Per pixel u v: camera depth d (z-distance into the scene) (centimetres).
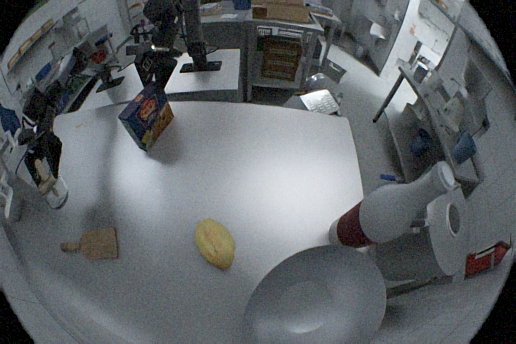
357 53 246.2
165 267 32.6
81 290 26.0
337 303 28.9
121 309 26.4
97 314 24.0
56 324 10.8
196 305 29.5
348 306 27.0
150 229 36.0
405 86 231.3
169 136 47.2
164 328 26.1
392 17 146.9
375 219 20.9
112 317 24.8
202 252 29.7
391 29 160.5
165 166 43.1
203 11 108.6
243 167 43.5
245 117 50.5
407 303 62.7
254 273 33.1
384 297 21.3
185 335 25.9
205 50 65.0
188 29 55.3
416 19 187.1
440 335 13.1
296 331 27.0
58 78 27.1
